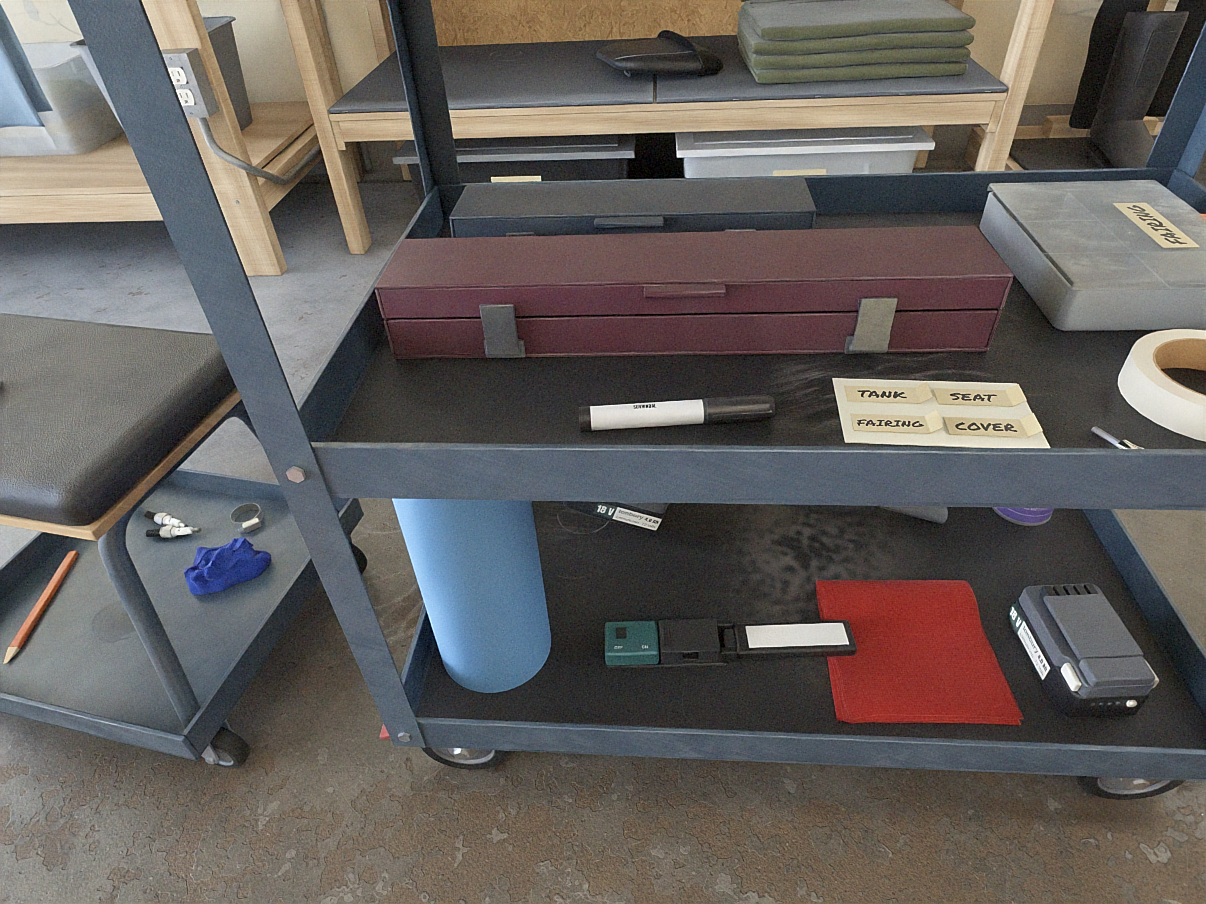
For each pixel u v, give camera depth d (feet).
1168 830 2.434
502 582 2.125
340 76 6.938
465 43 6.658
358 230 5.944
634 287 1.832
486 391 1.876
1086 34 6.295
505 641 2.284
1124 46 5.471
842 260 1.851
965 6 6.228
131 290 5.783
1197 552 3.304
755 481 1.518
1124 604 2.578
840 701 2.340
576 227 2.176
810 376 1.855
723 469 1.503
